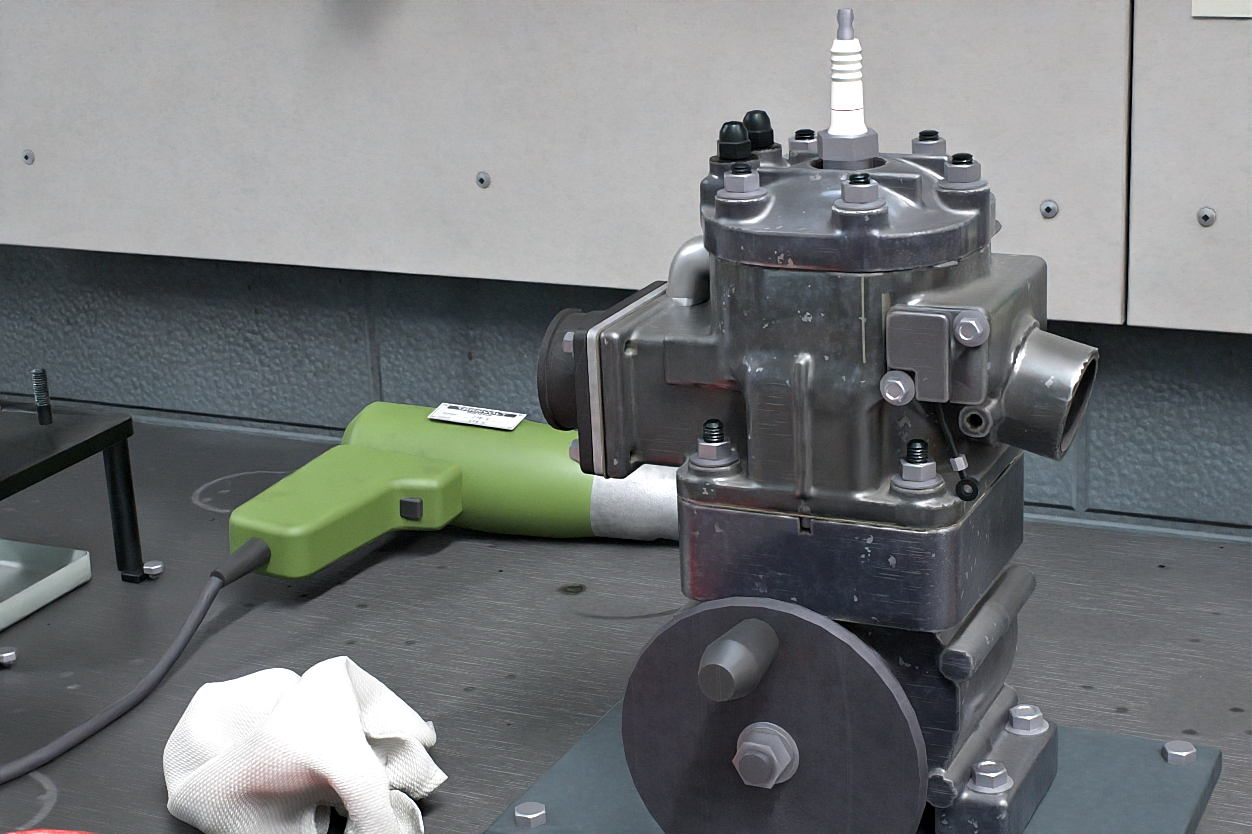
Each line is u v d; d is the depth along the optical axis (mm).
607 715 976
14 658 1084
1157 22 1084
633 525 1187
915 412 811
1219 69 1078
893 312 777
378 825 863
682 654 800
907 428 812
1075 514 1217
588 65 1223
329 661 939
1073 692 1003
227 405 1448
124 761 982
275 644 1099
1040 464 1217
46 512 1301
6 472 1093
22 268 1488
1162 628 1066
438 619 1119
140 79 1356
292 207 1336
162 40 1341
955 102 1140
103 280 1461
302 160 1323
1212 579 1120
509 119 1254
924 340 775
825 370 793
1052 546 1173
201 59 1333
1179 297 1120
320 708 874
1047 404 792
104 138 1382
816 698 782
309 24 1293
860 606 812
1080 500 1213
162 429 1444
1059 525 1202
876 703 771
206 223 1368
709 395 839
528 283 1322
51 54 1380
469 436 1205
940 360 775
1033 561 1155
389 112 1287
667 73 1204
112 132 1378
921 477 792
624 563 1180
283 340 1413
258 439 1414
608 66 1218
